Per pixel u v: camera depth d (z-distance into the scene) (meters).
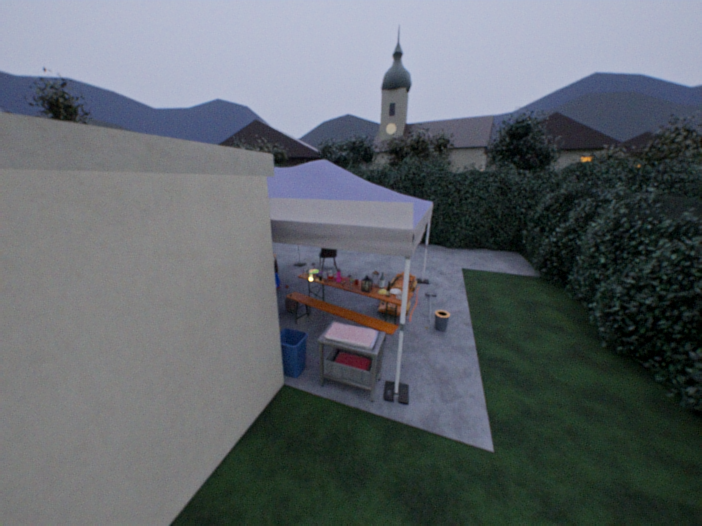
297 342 3.556
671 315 3.152
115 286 1.410
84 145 1.216
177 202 1.691
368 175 10.822
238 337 2.396
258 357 2.721
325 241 2.864
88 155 1.235
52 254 1.156
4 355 1.049
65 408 1.258
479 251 9.786
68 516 1.308
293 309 5.055
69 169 1.176
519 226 9.221
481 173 9.624
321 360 3.117
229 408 2.388
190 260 1.833
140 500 1.670
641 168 7.859
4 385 1.056
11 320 1.058
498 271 7.578
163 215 1.615
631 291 3.497
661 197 4.343
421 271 7.505
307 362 3.684
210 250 1.986
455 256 9.089
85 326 1.302
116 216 1.377
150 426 1.686
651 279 3.295
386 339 4.242
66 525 1.303
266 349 2.843
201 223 1.883
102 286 1.353
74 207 1.210
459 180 9.740
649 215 4.048
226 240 2.126
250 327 2.543
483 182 9.498
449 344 4.120
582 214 5.658
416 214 3.495
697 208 3.975
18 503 1.126
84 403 1.331
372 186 4.744
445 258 8.838
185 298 1.830
